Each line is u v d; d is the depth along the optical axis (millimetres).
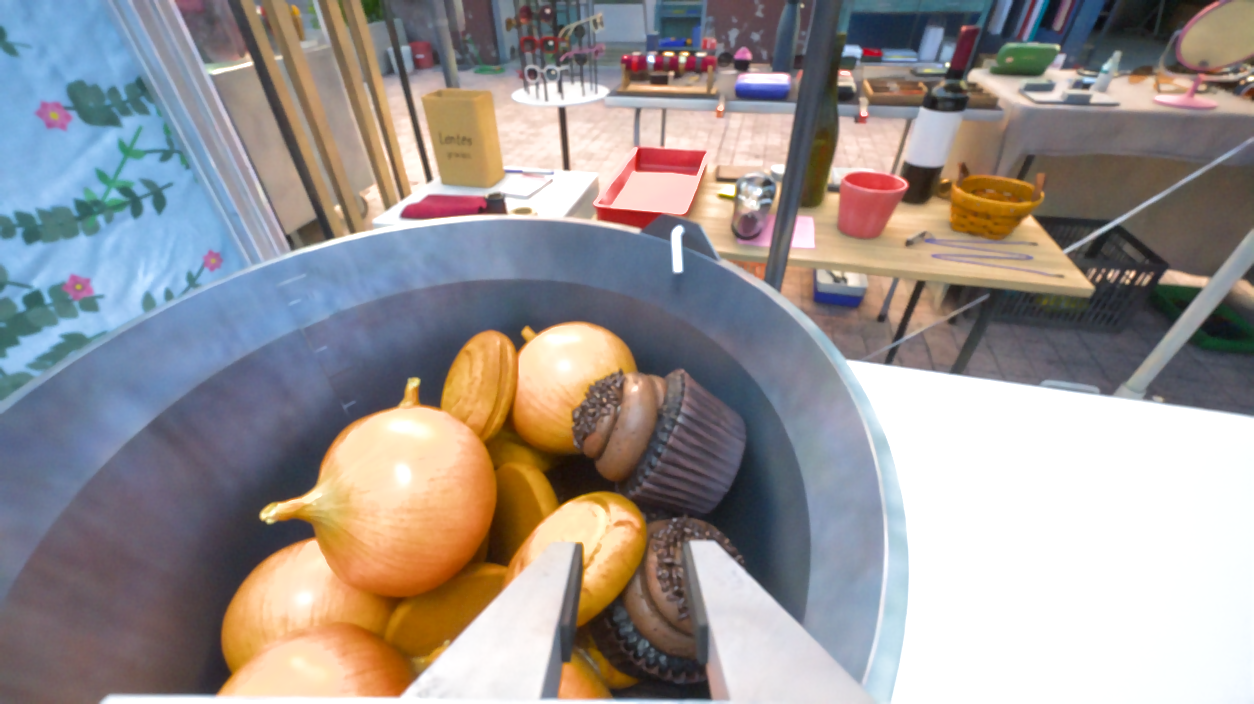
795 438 207
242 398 267
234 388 263
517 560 217
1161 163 1833
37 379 200
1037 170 1942
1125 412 486
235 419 265
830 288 1955
